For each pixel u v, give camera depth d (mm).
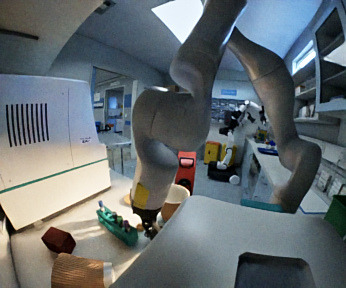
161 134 140
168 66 3054
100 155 436
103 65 1839
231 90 2928
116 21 1162
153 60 2663
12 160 152
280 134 253
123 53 2151
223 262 88
